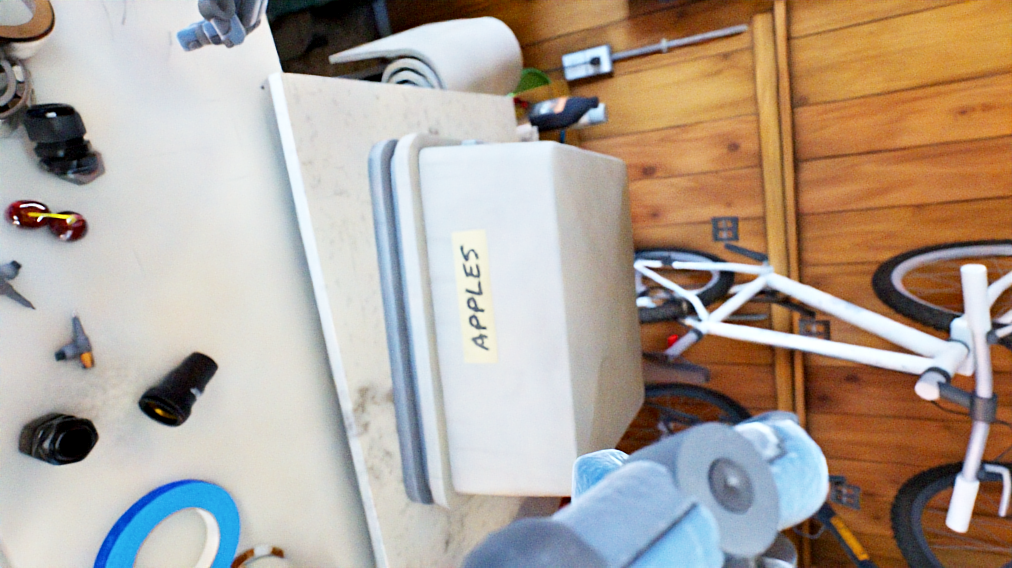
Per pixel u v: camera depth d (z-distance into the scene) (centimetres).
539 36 209.1
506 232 64.2
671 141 202.1
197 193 53.6
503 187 63.8
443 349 69.0
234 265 56.9
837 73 172.9
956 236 174.7
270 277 61.0
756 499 7.1
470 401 68.3
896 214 179.6
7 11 40.8
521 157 62.6
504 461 67.3
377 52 105.0
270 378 60.2
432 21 225.5
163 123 50.9
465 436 69.1
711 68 187.8
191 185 53.1
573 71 204.4
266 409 59.4
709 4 181.2
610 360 78.2
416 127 79.1
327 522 66.3
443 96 86.2
